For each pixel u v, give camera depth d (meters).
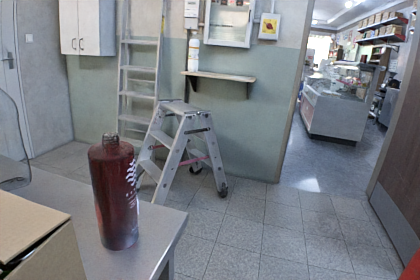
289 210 1.844
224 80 2.036
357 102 3.230
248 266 1.307
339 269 1.306
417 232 1.245
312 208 1.890
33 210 0.225
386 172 1.792
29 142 2.154
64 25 2.021
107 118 2.517
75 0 1.909
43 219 0.215
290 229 1.632
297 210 1.852
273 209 1.842
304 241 1.525
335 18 9.646
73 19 1.976
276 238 1.539
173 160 1.521
